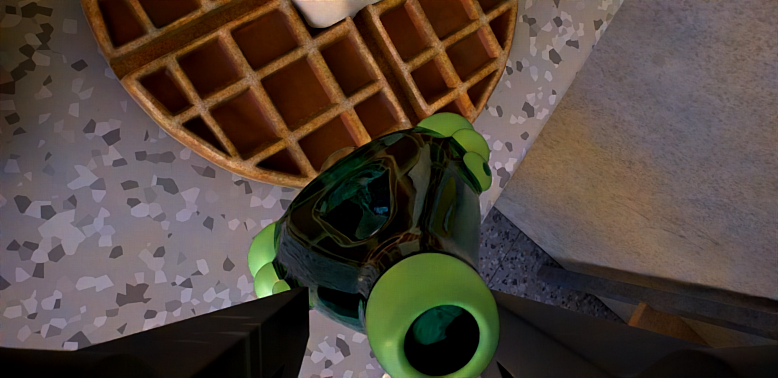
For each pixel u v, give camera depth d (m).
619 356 0.063
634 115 0.694
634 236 0.983
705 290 0.995
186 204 0.215
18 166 0.194
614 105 0.701
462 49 0.250
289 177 0.213
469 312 0.079
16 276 0.193
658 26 0.551
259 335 0.079
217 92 0.204
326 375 0.236
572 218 1.078
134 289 0.207
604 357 0.063
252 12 0.209
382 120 0.234
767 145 0.599
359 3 0.221
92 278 0.202
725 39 0.516
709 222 0.798
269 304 0.092
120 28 0.196
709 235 0.828
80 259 0.201
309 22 0.221
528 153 0.956
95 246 0.203
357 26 0.232
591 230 1.073
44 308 0.196
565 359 0.067
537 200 1.106
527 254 1.322
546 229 1.212
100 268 0.203
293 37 0.219
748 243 0.783
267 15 0.215
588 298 1.393
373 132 0.232
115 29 0.196
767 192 0.664
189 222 0.215
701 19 0.513
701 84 0.582
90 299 0.202
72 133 0.200
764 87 0.535
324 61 0.219
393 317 0.078
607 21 0.299
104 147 0.204
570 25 0.289
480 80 0.253
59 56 0.199
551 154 0.910
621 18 0.571
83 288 0.201
